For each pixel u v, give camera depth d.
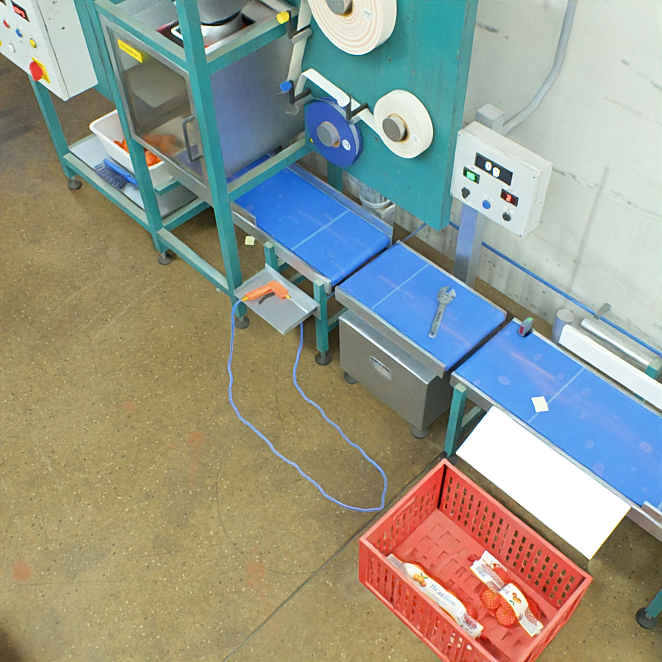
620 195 2.459
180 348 2.988
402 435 2.747
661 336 2.672
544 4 2.273
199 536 2.529
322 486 2.631
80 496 2.620
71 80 2.606
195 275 3.214
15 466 2.691
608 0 2.131
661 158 2.284
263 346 2.990
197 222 3.401
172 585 2.434
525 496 2.200
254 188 2.872
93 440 2.749
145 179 2.922
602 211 2.545
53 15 2.443
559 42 2.256
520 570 2.452
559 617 2.067
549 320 3.032
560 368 2.372
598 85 2.295
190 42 2.122
